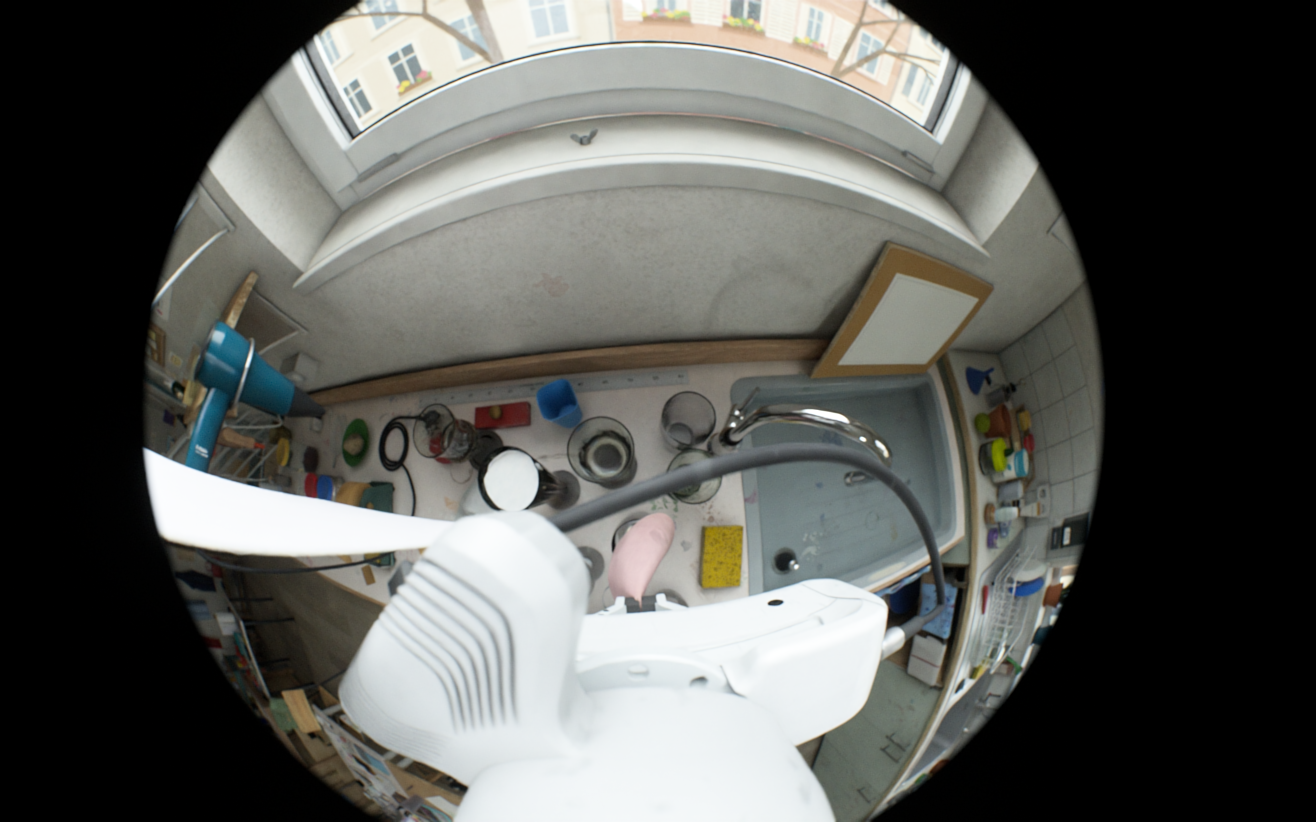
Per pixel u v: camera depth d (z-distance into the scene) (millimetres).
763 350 542
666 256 353
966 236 191
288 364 397
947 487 460
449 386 615
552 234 306
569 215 282
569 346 563
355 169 208
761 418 332
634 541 257
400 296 354
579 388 596
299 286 233
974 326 411
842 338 451
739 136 228
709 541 464
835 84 142
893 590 449
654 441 556
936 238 212
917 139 153
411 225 228
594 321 489
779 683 53
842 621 61
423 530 95
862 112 164
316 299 293
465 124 230
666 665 64
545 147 233
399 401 622
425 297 371
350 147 170
